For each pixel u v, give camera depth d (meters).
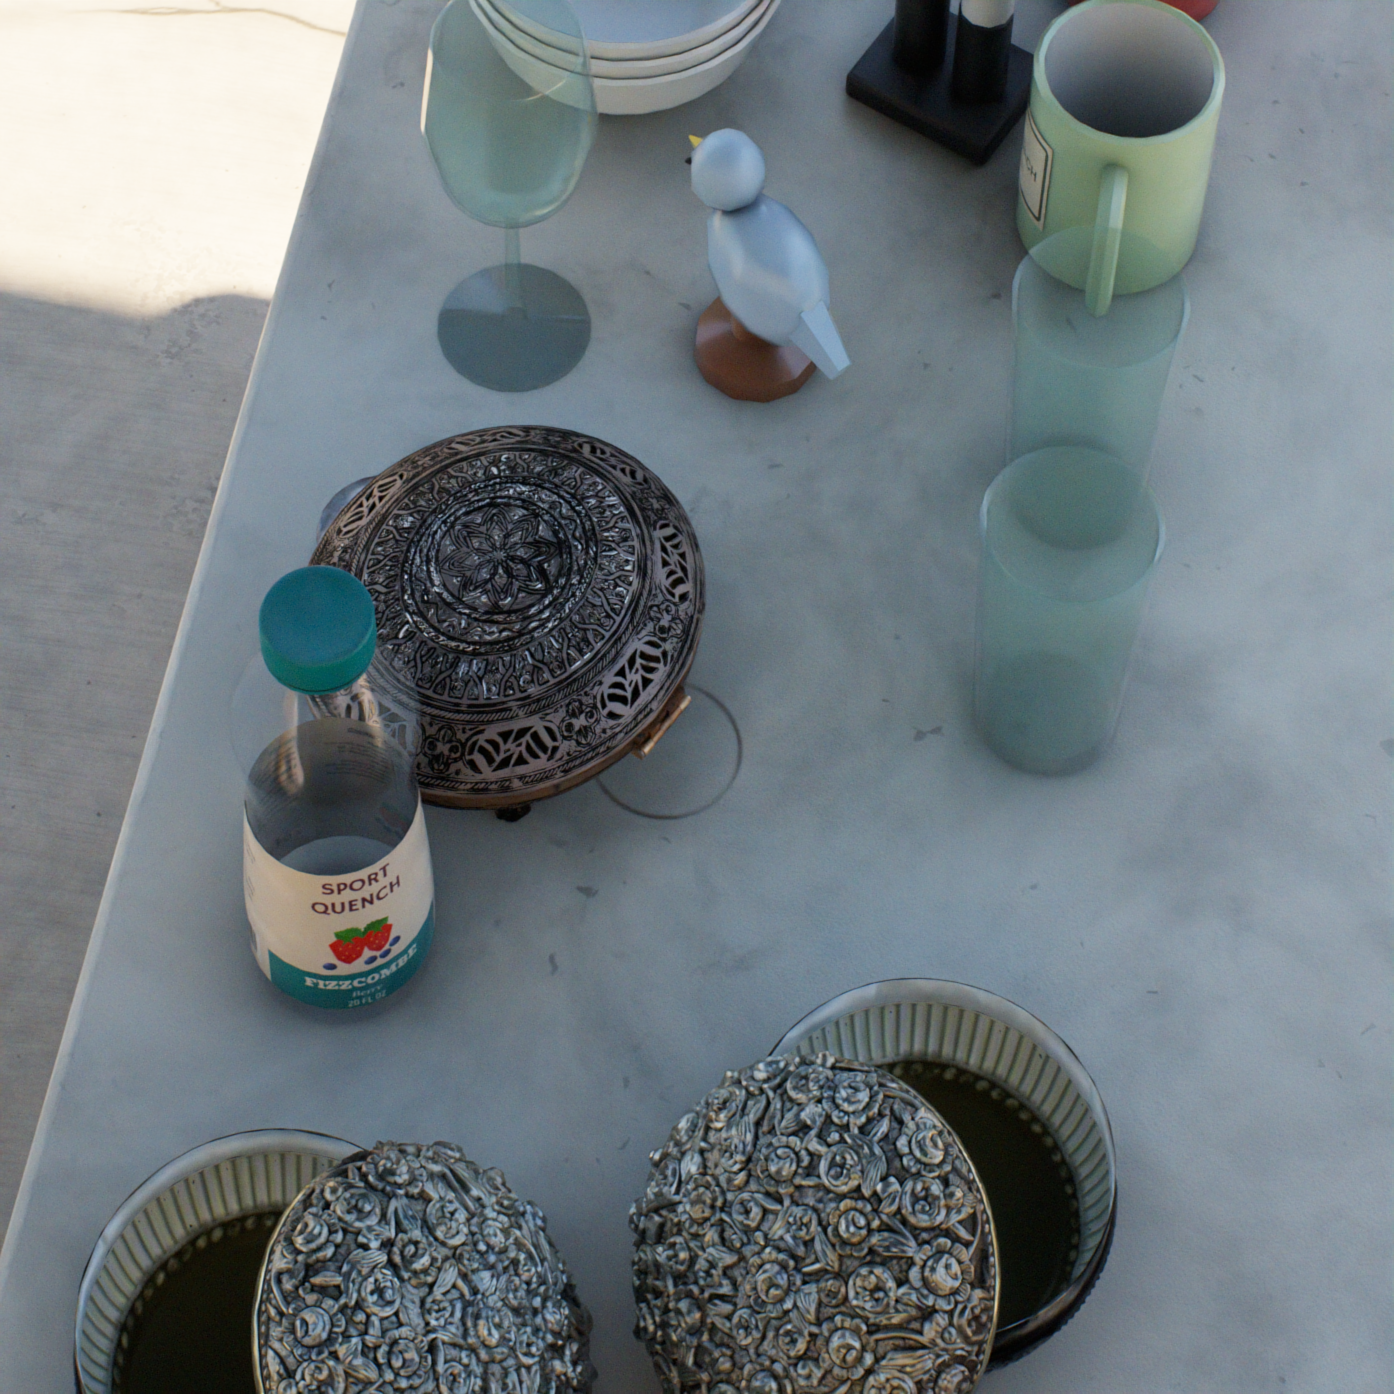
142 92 2.820
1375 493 1.695
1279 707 1.631
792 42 1.844
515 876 1.581
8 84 2.824
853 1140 1.395
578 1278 1.481
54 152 2.787
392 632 1.554
